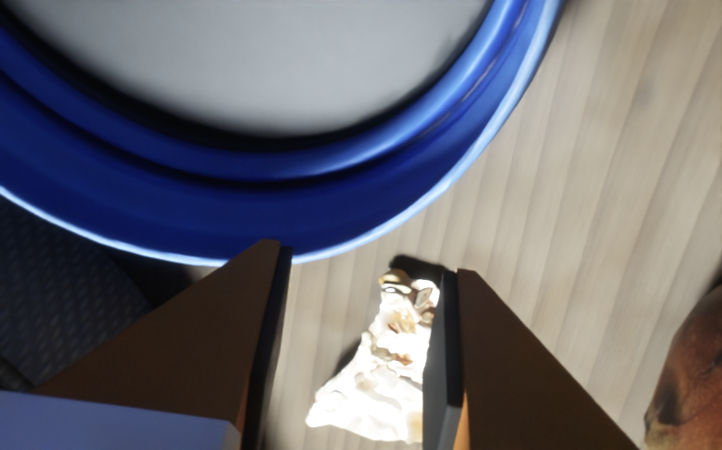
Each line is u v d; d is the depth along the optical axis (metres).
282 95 0.250
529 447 0.126
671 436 0.220
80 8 0.259
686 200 0.229
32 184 0.261
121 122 0.269
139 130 0.268
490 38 0.212
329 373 0.299
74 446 0.110
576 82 0.224
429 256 0.263
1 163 0.262
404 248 0.265
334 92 0.244
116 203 0.263
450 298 0.155
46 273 0.289
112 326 0.296
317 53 0.240
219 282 0.148
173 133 0.269
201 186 0.263
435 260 0.263
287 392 0.310
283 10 0.236
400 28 0.229
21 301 0.281
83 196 0.264
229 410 0.123
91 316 0.292
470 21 0.223
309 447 0.319
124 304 0.301
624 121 0.225
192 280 0.301
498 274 0.258
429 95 0.228
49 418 0.113
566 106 0.228
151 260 0.303
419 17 0.226
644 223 0.236
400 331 0.268
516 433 0.127
